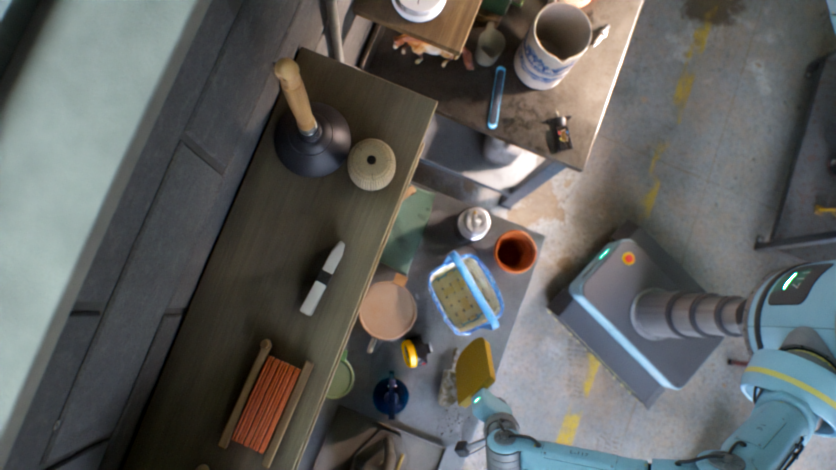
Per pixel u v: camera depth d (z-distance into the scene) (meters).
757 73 2.709
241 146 0.920
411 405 1.616
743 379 1.293
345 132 0.984
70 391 0.662
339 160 0.982
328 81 1.007
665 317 2.055
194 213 0.830
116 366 0.757
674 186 2.624
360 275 0.976
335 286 0.972
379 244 0.984
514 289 1.668
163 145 0.651
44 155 0.540
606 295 2.304
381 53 1.683
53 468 0.683
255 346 0.953
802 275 1.385
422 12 1.255
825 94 2.581
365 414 1.605
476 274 1.607
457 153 2.346
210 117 0.753
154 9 0.561
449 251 1.667
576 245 2.565
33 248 0.531
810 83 2.723
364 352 1.622
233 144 0.880
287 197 0.982
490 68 1.700
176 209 0.758
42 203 0.535
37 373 0.534
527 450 1.066
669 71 2.680
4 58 0.535
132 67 0.554
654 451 2.495
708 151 2.652
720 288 2.589
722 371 2.551
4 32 0.523
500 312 1.537
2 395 0.516
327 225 0.981
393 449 1.446
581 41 1.562
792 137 2.688
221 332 0.952
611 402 2.505
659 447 2.498
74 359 0.633
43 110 0.544
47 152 0.541
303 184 0.986
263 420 0.922
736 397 2.543
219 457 0.931
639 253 2.331
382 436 1.589
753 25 2.734
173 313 0.920
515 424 1.153
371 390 1.613
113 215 0.600
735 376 2.553
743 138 2.670
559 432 2.477
